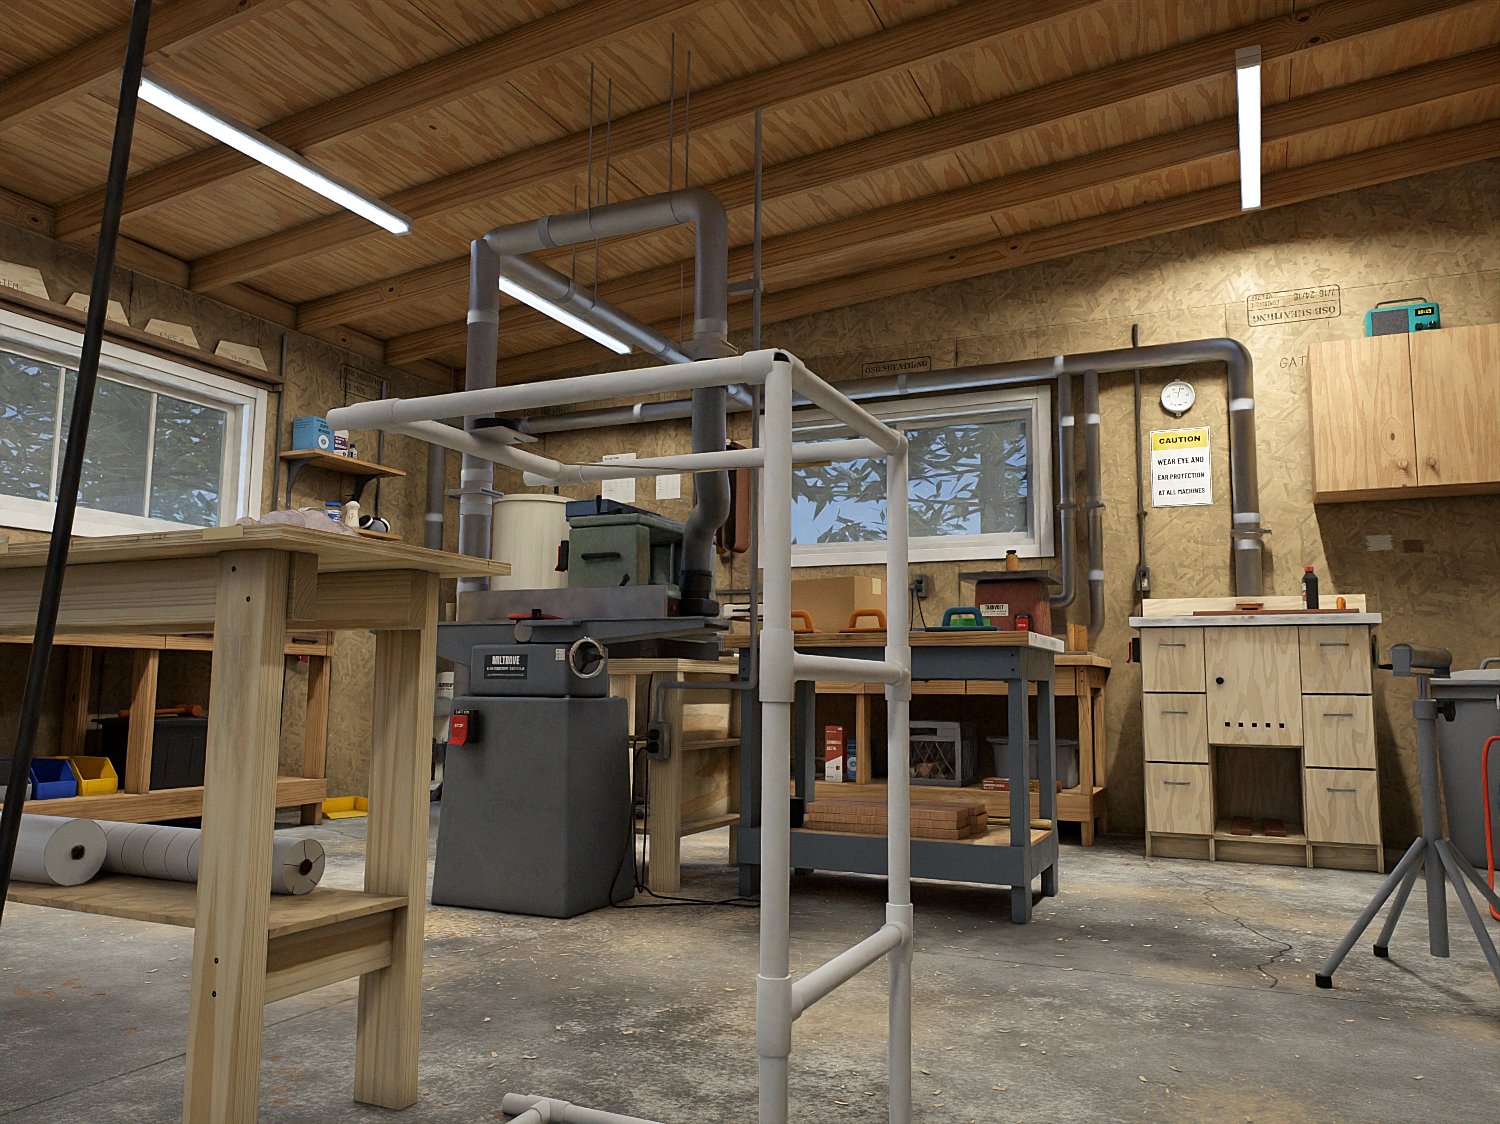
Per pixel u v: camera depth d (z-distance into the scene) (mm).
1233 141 4275
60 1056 1802
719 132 4164
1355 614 3906
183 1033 1927
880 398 5588
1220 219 4880
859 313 5688
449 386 6519
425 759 1664
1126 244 5153
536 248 3698
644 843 3324
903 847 1373
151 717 4123
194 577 1520
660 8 3250
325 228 4603
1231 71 3732
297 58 3559
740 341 5966
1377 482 4345
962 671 3038
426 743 1667
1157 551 4947
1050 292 5280
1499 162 4548
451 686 6050
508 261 3849
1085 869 3832
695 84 3845
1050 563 5140
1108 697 4967
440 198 4350
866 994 2222
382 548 1473
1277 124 4214
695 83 3839
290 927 1422
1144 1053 1875
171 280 4855
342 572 1694
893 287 5464
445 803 3116
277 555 1427
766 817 1031
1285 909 3152
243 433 5179
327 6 3322
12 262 4211
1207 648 4117
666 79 3805
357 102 3741
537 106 3916
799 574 5671
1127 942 2712
